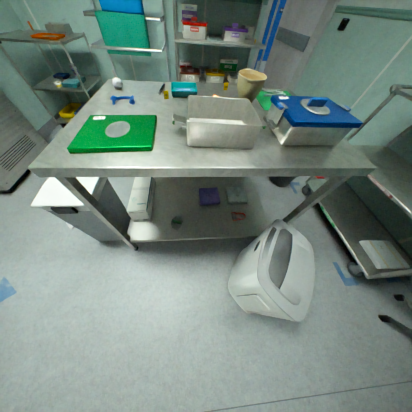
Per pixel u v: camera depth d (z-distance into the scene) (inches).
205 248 45.42
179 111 24.69
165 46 68.74
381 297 40.52
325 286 41.26
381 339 35.26
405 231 44.53
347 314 37.75
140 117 21.35
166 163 16.94
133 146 17.32
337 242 49.35
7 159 50.18
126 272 40.23
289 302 21.17
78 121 20.97
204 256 44.00
